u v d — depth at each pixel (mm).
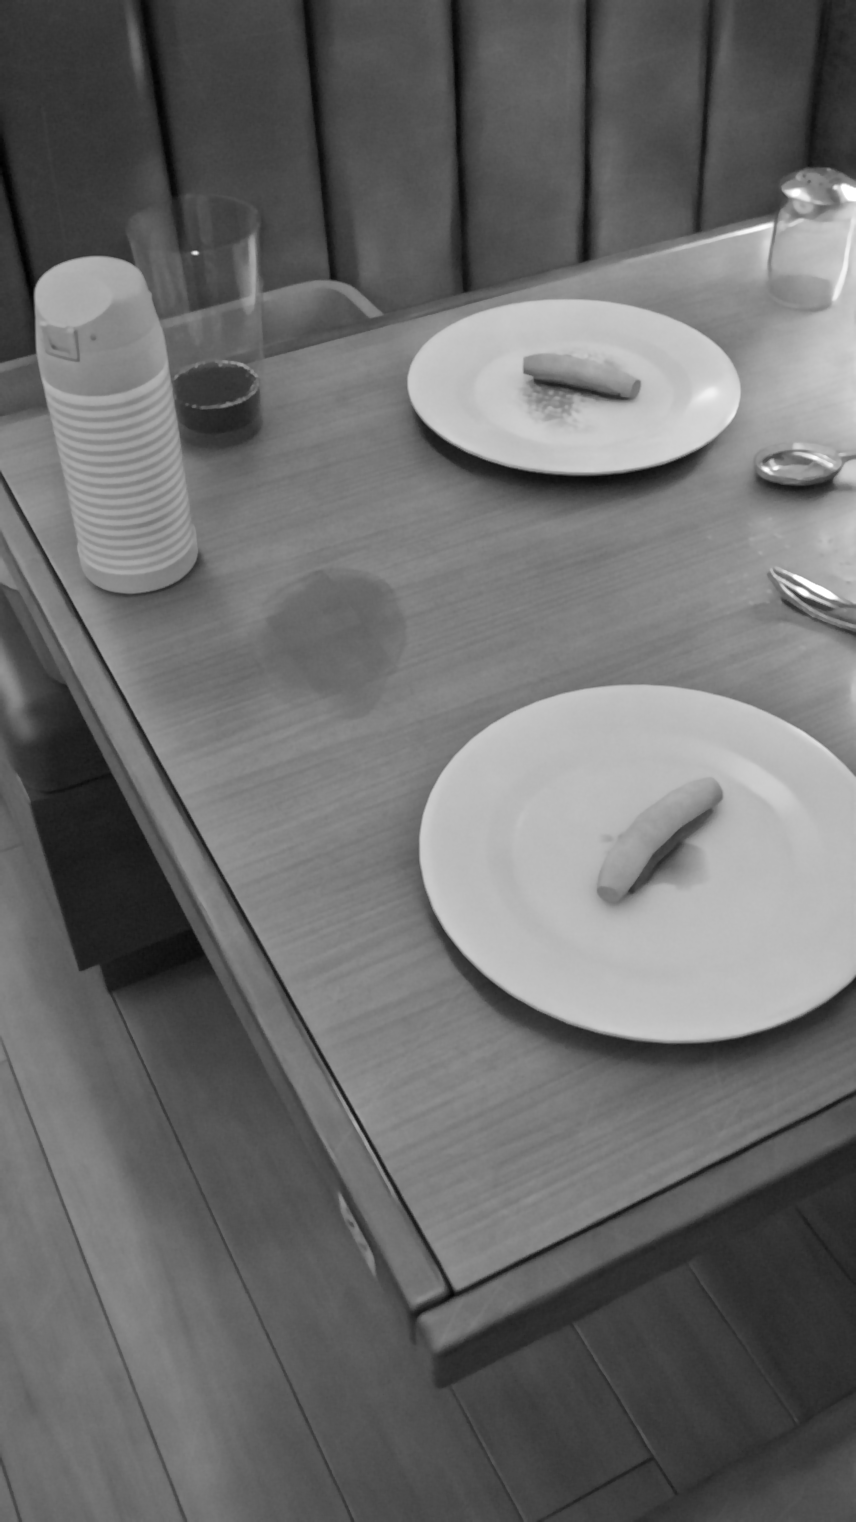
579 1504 1229
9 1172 1458
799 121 1750
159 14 1360
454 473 981
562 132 1615
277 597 891
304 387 1061
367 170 1537
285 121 1467
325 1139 631
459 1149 627
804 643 855
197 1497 1237
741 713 787
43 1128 1493
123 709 823
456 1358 573
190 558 903
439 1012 677
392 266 1614
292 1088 651
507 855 731
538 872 724
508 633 865
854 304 1137
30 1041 1567
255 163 1478
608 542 925
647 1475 1245
